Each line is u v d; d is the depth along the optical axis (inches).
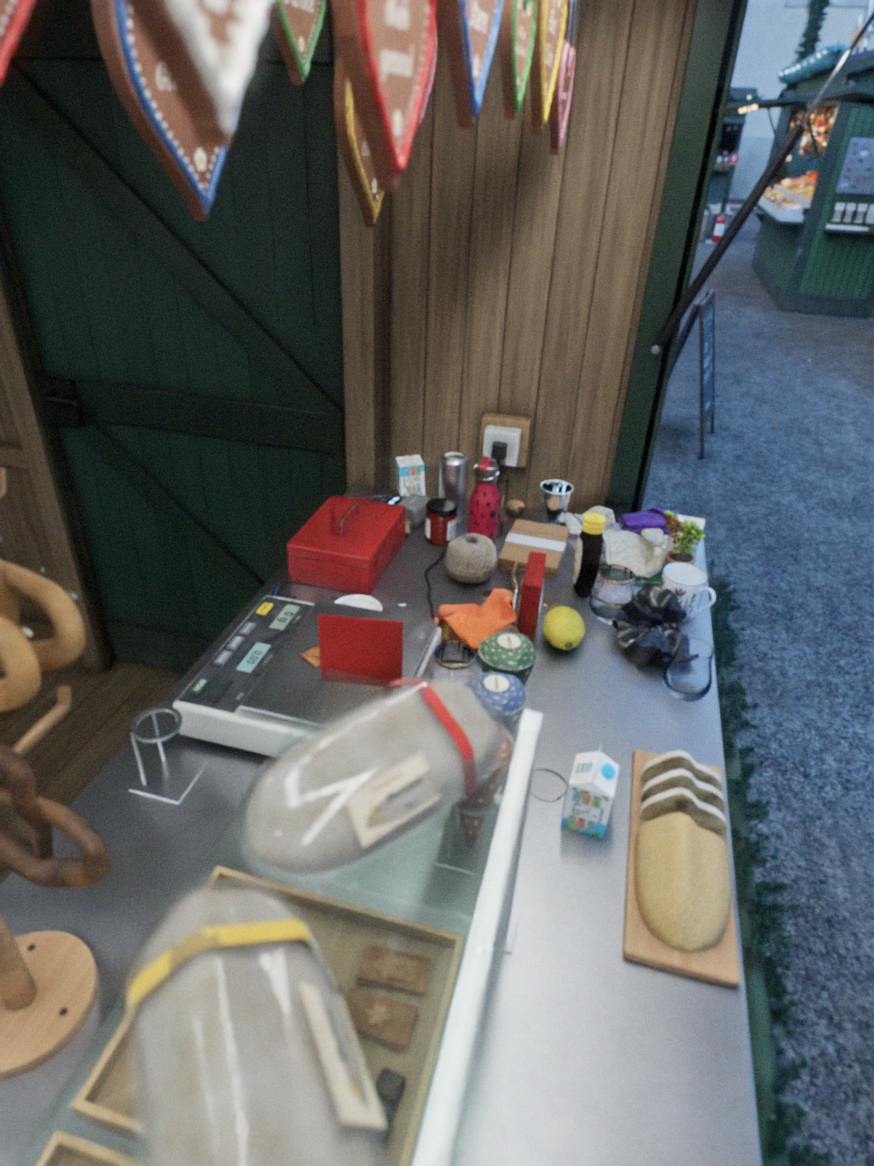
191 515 87.42
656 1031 31.08
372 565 57.77
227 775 42.35
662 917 33.72
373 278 65.03
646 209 58.93
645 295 60.11
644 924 34.56
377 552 58.51
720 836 39.01
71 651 24.76
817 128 328.43
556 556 62.71
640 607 54.21
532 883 36.95
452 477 66.64
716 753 45.09
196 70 11.02
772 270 372.38
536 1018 31.38
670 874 34.42
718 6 49.74
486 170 60.59
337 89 36.22
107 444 84.72
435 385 71.23
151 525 90.36
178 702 43.15
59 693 30.03
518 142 58.95
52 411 83.24
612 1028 31.12
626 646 53.05
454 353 69.12
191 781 41.68
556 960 33.58
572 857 38.34
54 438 86.63
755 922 38.40
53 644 24.82
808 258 318.41
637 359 62.82
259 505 84.33
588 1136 27.76
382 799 21.63
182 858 37.54
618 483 68.95
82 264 74.85
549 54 40.83
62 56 64.16
